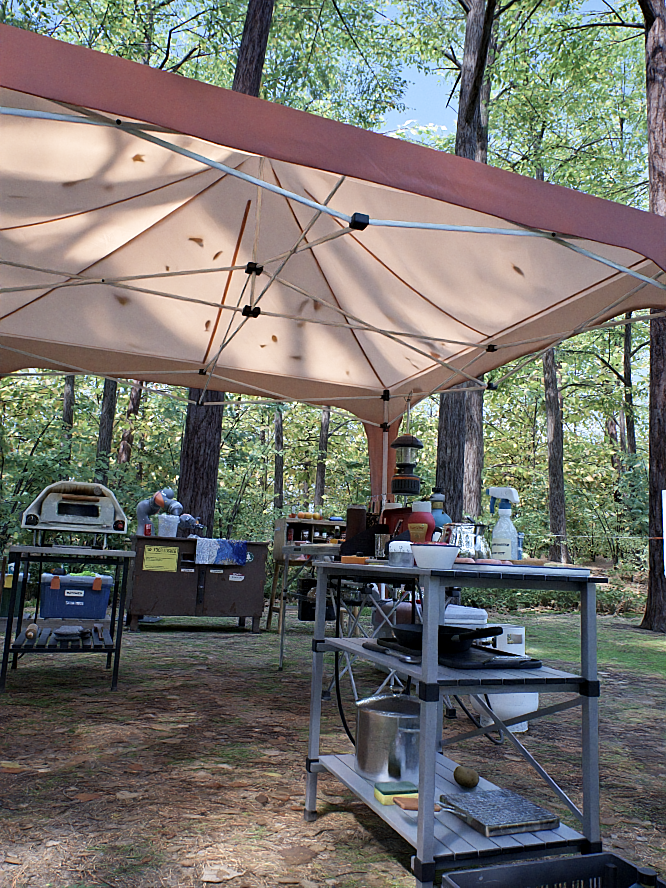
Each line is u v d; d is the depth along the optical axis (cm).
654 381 948.9
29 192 291.7
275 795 208.6
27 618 580.6
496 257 336.5
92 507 412.6
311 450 3506.1
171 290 428.2
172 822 184.5
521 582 149.4
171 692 353.8
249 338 472.8
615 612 1228.8
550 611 1178.9
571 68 1643.9
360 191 352.2
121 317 442.0
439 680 137.3
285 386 521.2
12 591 340.2
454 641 174.3
